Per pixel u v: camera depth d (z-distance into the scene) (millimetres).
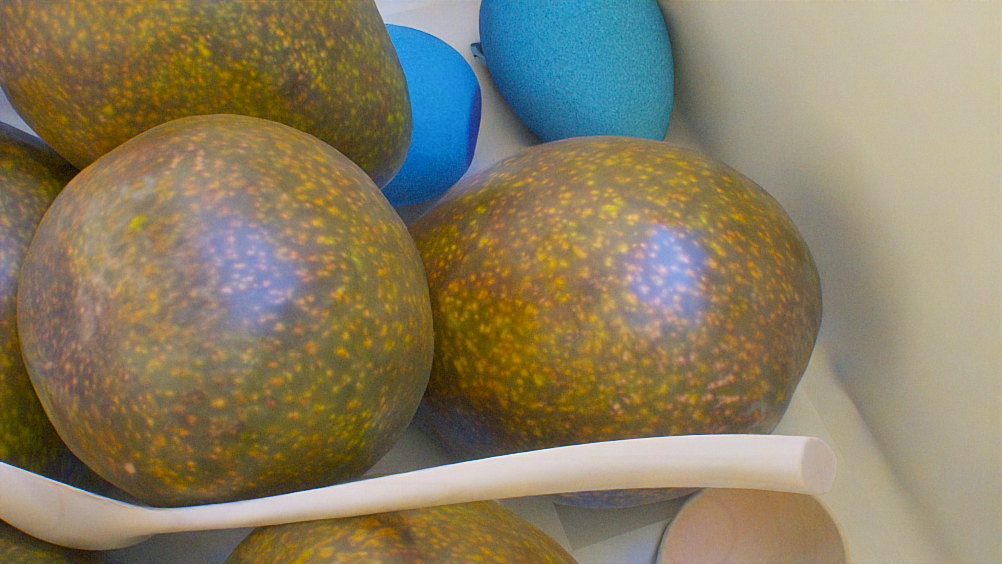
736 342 391
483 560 343
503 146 499
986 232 375
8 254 405
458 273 403
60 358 356
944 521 428
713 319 390
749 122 460
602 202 397
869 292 429
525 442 401
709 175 405
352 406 357
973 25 357
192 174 353
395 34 469
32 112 409
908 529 439
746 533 436
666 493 409
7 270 403
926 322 408
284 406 349
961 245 385
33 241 369
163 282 345
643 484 318
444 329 403
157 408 346
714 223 397
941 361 407
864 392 446
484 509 361
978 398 397
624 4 471
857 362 445
